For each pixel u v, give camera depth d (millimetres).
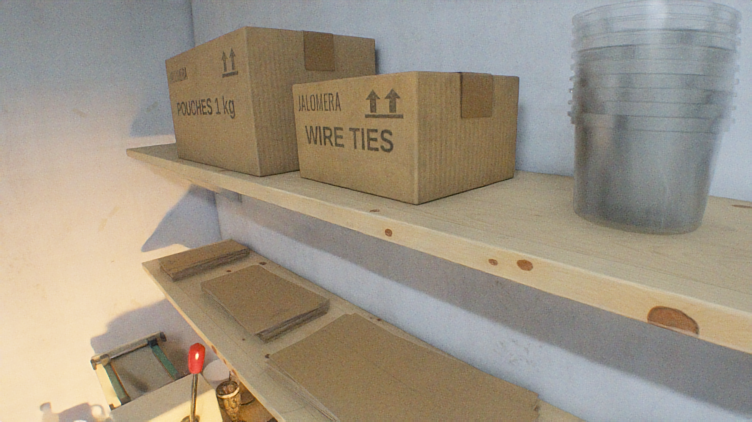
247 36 430
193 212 1196
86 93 928
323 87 388
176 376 898
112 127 990
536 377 518
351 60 541
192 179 983
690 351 370
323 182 428
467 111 341
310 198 366
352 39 535
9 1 742
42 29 821
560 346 482
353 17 614
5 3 735
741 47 286
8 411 873
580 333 459
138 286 1112
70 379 1002
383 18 570
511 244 233
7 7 743
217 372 1221
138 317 1125
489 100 360
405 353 590
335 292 838
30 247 893
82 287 1000
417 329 673
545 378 508
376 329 655
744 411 334
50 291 941
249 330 661
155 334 1077
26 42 801
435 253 266
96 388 1059
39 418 942
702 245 218
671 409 393
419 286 645
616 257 208
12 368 883
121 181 1032
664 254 208
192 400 791
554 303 477
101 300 1041
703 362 362
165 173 1115
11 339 878
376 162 351
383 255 694
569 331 469
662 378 396
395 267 678
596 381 455
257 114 458
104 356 964
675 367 384
